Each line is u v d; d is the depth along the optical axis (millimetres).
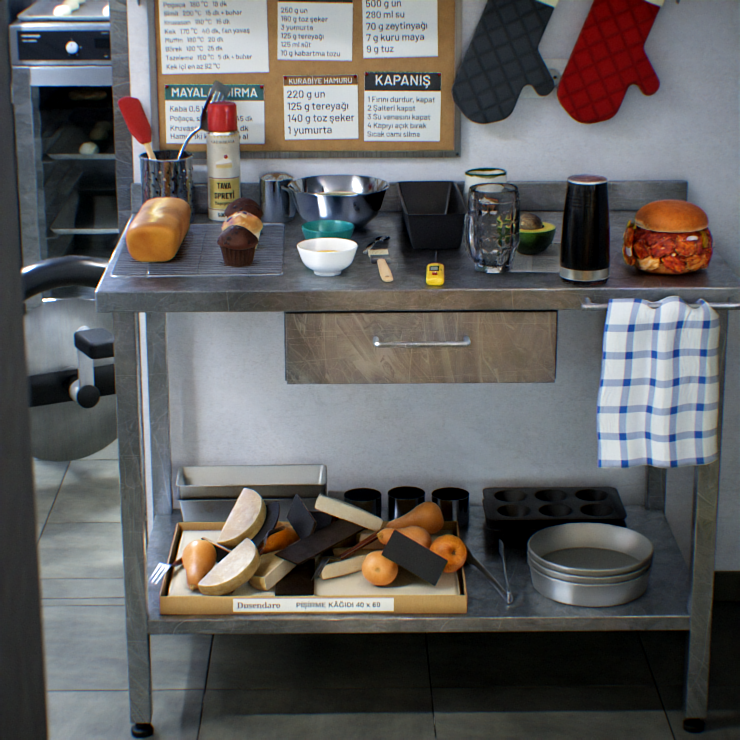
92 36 5785
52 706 3739
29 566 1130
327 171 3920
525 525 3911
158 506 4055
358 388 4057
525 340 3376
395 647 3988
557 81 3882
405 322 3364
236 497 3947
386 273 3404
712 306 3297
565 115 3893
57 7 5933
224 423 4076
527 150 3913
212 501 3944
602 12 3789
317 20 3820
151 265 3501
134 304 3335
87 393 4728
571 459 4111
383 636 4040
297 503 3816
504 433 4092
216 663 3918
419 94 3866
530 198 3920
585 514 3900
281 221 3828
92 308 4840
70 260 4760
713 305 3297
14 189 1086
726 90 3882
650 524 3997
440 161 3917
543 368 3392
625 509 4079
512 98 3839
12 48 5794
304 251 3397
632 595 3616
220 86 3817
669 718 3685
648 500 4066
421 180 3928
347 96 3865
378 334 3369
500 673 3871
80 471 5008
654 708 3724
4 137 1056
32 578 1140
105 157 5999
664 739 3604
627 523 4002
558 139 3907
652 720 3677
